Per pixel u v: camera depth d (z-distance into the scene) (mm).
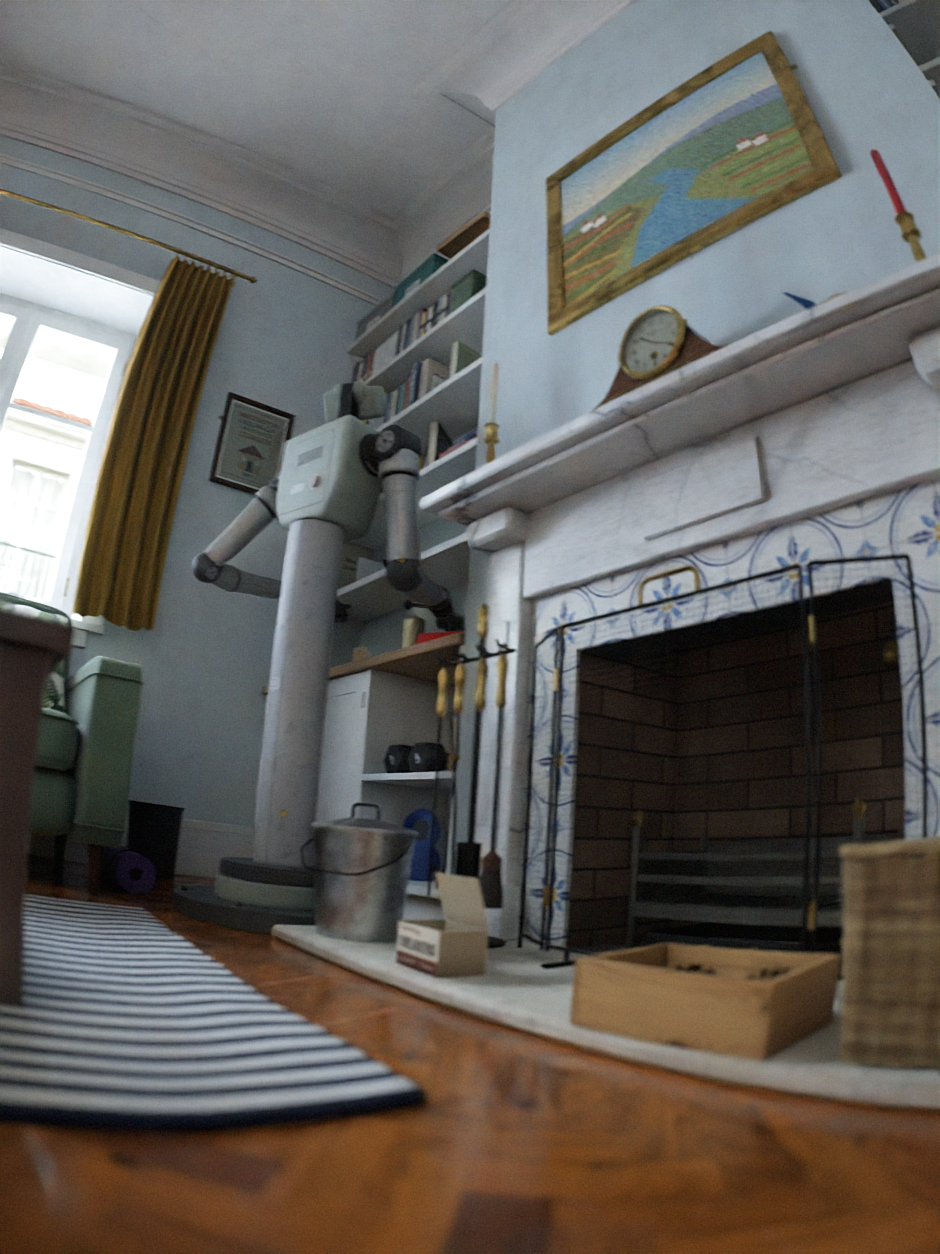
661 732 1694
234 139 2884
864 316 970
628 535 1481
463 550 2330
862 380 1096
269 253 3233
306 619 1873
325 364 3338
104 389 2972
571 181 1974
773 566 1216
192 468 2843
